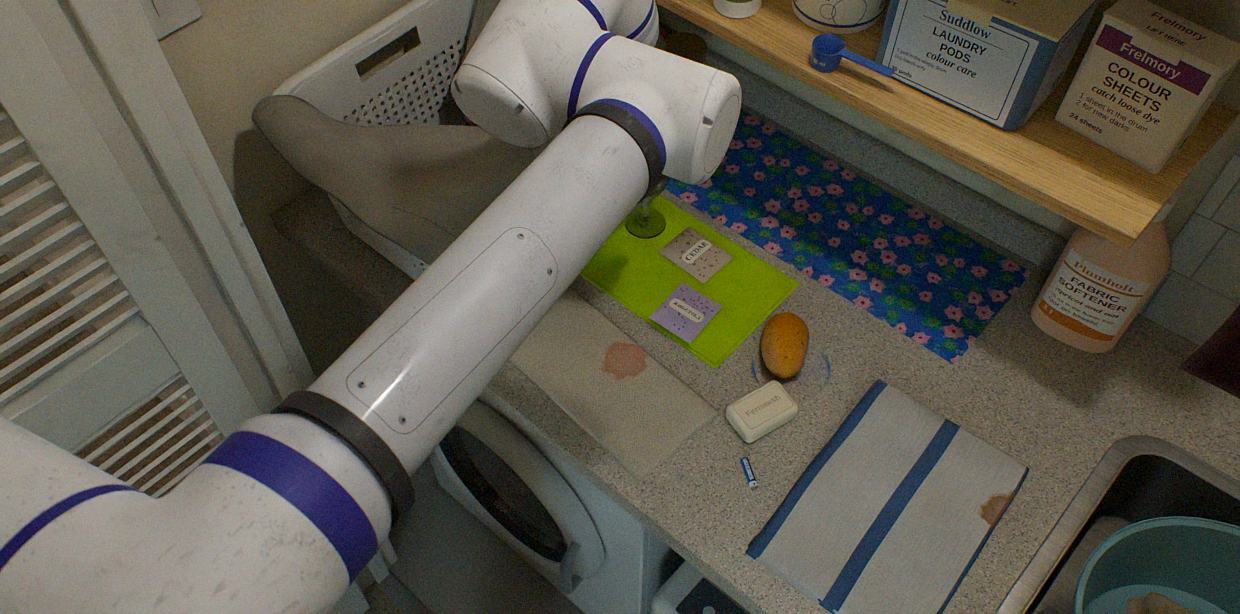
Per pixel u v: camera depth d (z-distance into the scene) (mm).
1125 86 1096
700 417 1345
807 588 1210
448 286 680
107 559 518
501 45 888
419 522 2243
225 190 1256
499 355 691
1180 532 1298
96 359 1203
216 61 1354
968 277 1494
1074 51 1174
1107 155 1150
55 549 520
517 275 705
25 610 505
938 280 1491
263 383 1515
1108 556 1289
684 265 1498
